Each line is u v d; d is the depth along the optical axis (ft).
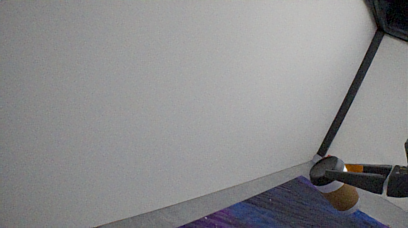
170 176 2.172
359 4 3.745
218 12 1.763
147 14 1.392
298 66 3.054
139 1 1.325
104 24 1.248
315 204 3.590
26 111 1.149
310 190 3.992
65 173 1.439
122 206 1.903
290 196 3.520
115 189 1.779
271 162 3.785
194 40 1.719
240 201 2.910
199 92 1.981
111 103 1.472
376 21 4.752
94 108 1.406
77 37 1.181
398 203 5.003
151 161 1.925
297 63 2.999
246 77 2.353
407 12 6.490
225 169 2.831
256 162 3.373
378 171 1.787
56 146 1.332
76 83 1.273
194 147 2.241
